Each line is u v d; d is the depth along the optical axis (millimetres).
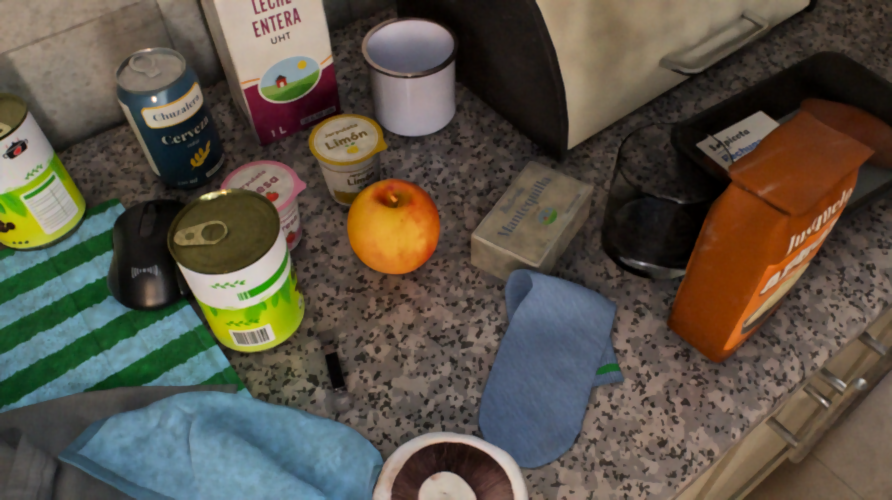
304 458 502
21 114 577
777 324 576
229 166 691
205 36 744
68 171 691
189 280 502
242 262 490
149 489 491
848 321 577
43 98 683
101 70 700
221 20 596
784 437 704
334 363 556
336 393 542
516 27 632
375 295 599
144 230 591
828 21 811
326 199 664
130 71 602
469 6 674
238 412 521
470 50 710
